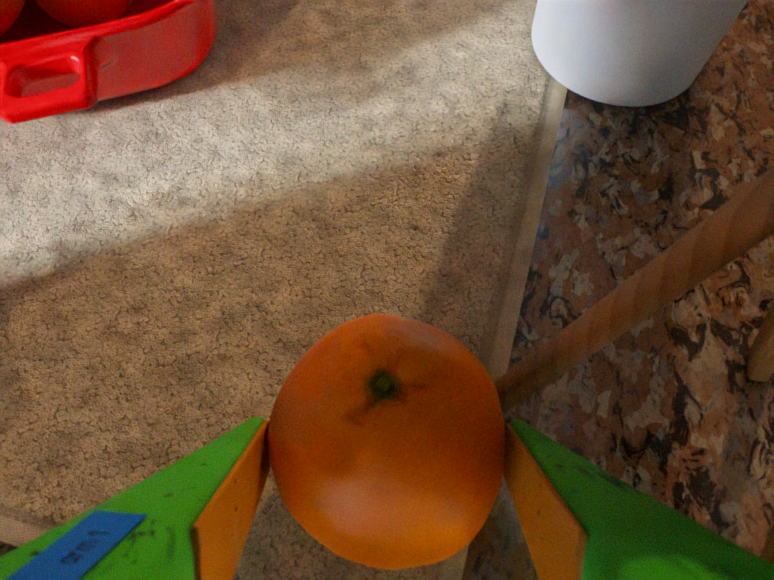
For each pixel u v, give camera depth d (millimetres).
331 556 168
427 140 251
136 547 91
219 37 296
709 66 272
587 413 190
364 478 134
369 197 237
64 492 181
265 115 265
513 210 229
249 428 152
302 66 281
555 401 193
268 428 157
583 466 127
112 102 275
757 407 188
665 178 239
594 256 221
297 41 291
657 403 190
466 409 140
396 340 144
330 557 168
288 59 284
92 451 188
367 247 224
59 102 213
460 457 136
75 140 263
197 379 199
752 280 212
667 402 190
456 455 135
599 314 138
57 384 201
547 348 157
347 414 136
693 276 116
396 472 133
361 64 280
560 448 139
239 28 299
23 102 213
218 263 224
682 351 199
